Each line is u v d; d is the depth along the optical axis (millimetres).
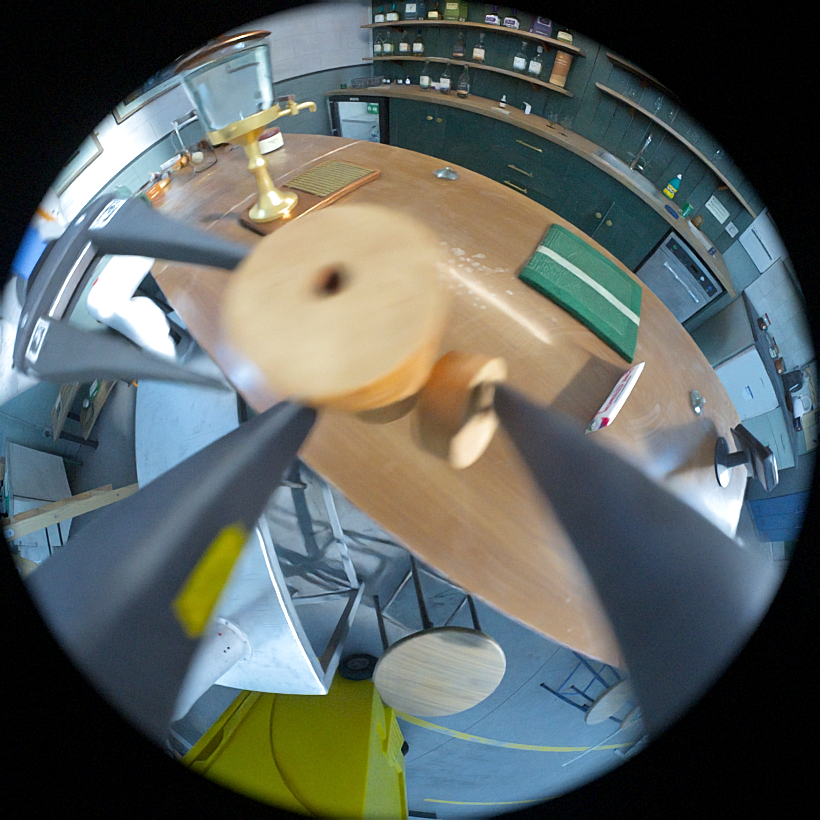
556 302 352
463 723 797
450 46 587
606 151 801
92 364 53
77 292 62
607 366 327
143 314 353
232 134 187
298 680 340
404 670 426
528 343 332
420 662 433
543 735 683
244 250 79
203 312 344
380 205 407
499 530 271
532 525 272
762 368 536
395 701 394
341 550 993
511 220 406
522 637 979
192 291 358
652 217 733
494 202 422
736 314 729
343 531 1139
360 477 286
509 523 273
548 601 245
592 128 736
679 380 328
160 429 476
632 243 963
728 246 556
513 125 828
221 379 73
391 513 276
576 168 842
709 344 1021
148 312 366
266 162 287
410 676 420
